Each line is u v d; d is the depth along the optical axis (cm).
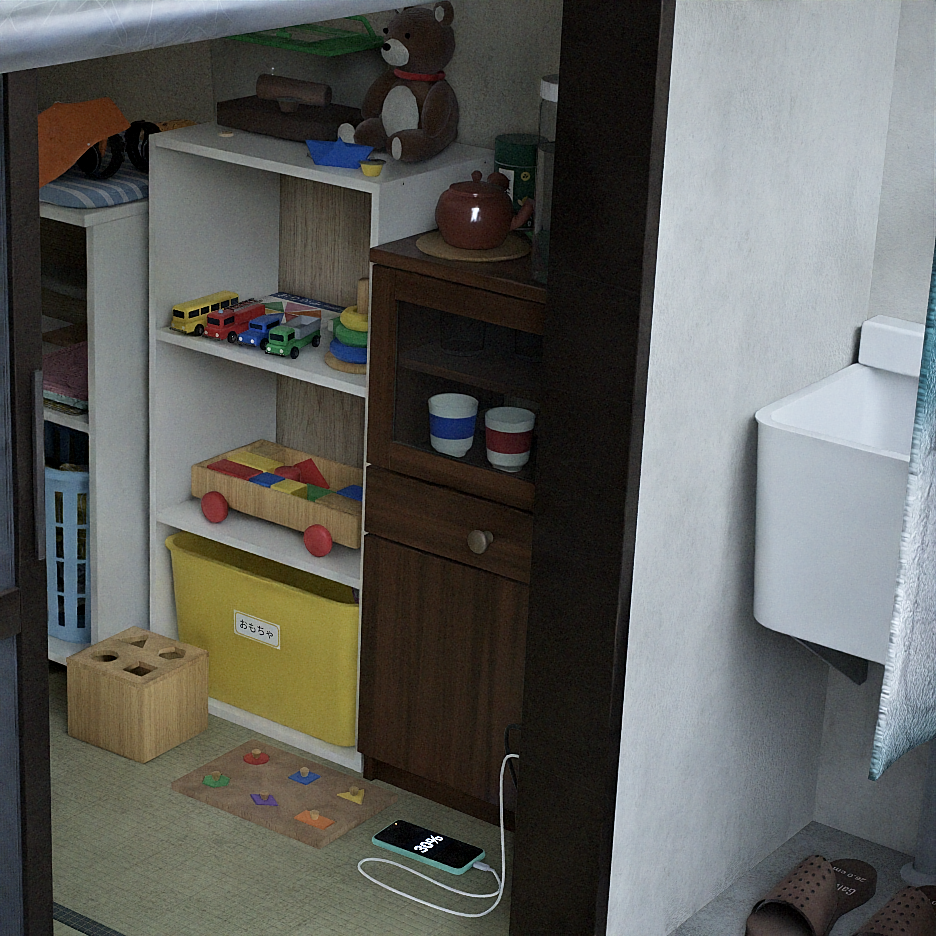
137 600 357.4
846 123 286.1
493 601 310.8
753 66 263.1
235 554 365.3
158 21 44.4
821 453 274.1
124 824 320.4
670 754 287.7
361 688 329.4
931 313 88.6
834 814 328.0
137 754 337.3
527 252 307.4
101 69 375.5
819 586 280.0
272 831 320.4
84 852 312.7
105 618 352.3
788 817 323.0
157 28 44.5
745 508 288.6
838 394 296.0
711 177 261.2
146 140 340.0
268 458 354.4
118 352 340.5
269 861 312.7
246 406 361.1
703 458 276.0
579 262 257.7
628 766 279.1
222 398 355.9
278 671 344.1
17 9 41.1
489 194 304.3
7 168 174.7
